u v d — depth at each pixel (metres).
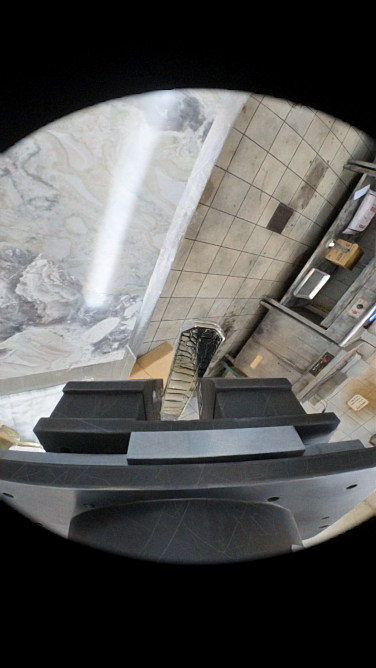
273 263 1.833
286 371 2.017
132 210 0.161
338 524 1.799
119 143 0.126
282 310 2.053
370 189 1.536
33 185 0.117
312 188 1.480
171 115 0.128
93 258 0.170
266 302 2.119
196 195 0.184
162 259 0.210
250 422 0.061
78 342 0.214
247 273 1.723
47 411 0.250
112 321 0.221
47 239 0.142
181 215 0.190
